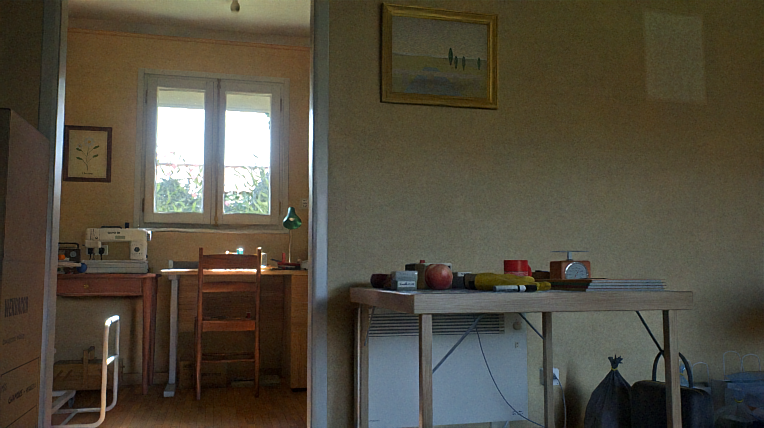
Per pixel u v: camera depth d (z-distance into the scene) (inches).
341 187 102.03
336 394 99.12
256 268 158.95
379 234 102.87
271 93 191.27
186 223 183.08
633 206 114.34
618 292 69.51
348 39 104.36
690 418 81.14
